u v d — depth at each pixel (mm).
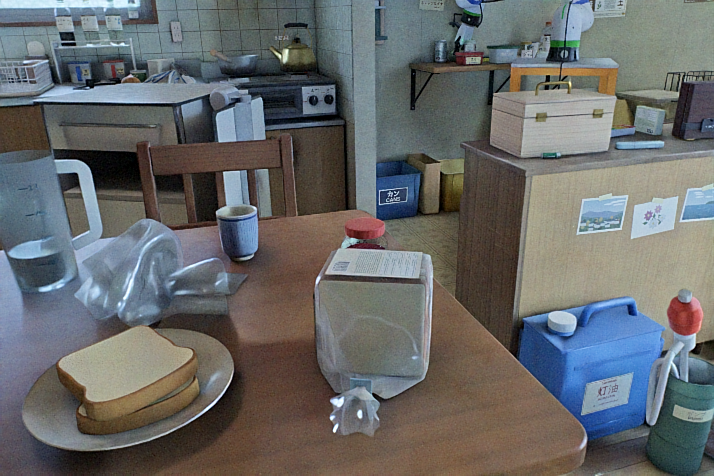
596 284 1595
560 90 1617
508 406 585
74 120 1580
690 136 1643
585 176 1448
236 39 2900
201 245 1013
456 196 3247
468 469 505
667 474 1402
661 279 1667
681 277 1690
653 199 1544
